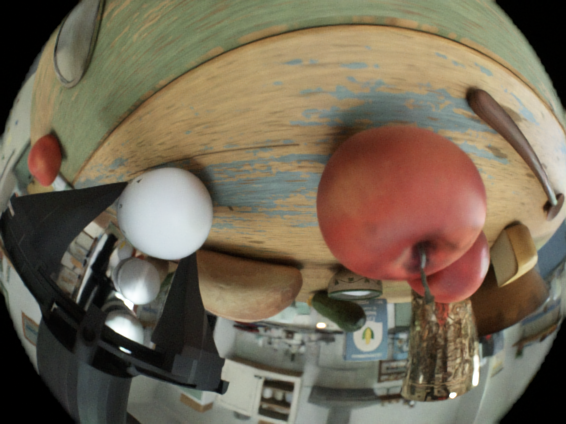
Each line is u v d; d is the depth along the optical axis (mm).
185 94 61
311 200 110
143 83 52
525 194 51
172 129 77
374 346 286
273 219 134
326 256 178
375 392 1114
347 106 60
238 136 79
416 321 122
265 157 88
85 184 139
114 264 153
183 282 88
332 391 1276
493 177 59
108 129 73
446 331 87
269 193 110
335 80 52
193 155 91
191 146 86
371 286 155
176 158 94
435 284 73
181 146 86
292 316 345
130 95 56
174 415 1164
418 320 119
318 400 1065
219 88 59
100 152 91
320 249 166
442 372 65
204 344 65
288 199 113
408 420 760
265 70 52
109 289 137
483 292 141
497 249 103
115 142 83
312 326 1555
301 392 1418
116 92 52
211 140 82
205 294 155
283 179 99
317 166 88
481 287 152
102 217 177
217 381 61
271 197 113
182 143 84
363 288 154
